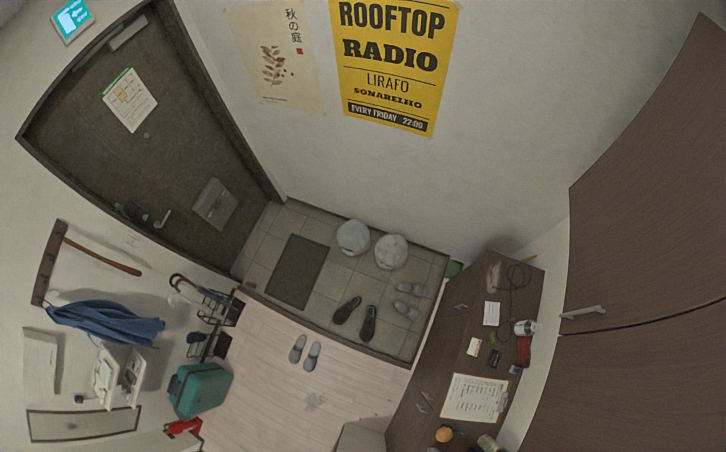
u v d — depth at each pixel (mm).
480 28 517
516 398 801
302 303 1978
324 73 911
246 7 677
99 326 650
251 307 1939
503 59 567
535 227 1189
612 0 205
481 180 1097
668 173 187
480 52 586
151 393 1111
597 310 301
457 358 935
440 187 1291
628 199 303
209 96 1177
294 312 1952
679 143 153
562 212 981
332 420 1534
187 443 1207
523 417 674
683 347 88
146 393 1061
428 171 1219
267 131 1469
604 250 355
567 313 382
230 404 1574
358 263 2103
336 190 1832
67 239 520
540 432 293
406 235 2037
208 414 1515
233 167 1745
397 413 1409
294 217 2314
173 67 921
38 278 381
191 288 1458
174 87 992
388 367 1702
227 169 1689
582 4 280
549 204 989
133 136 873
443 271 1992
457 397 856
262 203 2300
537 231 1209
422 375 1341
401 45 681
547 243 1124
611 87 409
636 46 250
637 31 214
